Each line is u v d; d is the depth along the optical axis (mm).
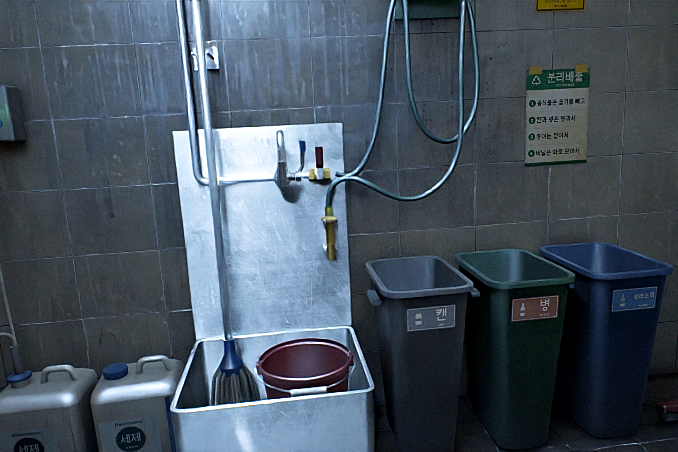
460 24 1459
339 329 1668
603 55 1620
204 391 1629
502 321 1373
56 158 1488
